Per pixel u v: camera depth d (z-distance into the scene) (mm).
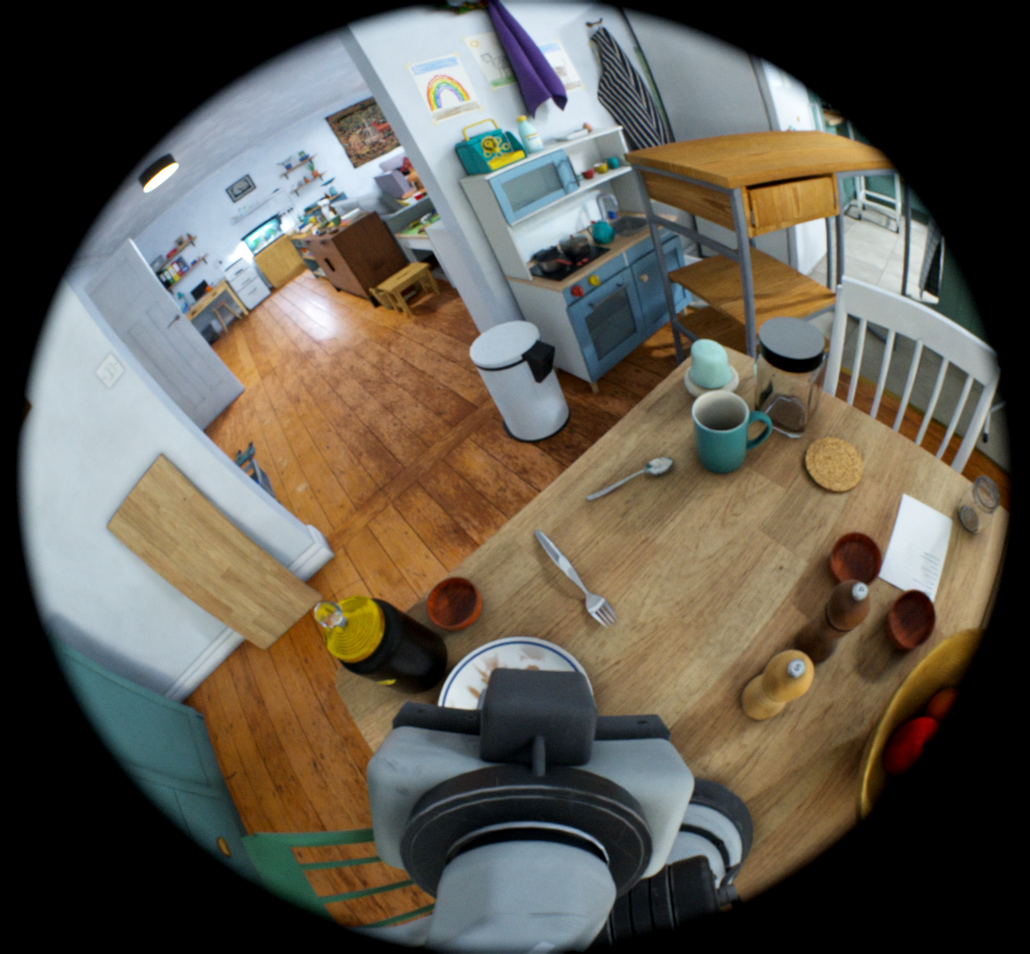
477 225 1494
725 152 910
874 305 571
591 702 115
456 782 94
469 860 71
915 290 1577
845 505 502
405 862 83
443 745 117
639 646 509
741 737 390
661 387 755
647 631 518
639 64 1345
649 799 95
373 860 481
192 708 1460
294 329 3984
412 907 809
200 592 1395
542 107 1309
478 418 2056
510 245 1461
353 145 5462
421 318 2940
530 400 1668
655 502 625
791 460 578
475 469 1865
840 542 461
